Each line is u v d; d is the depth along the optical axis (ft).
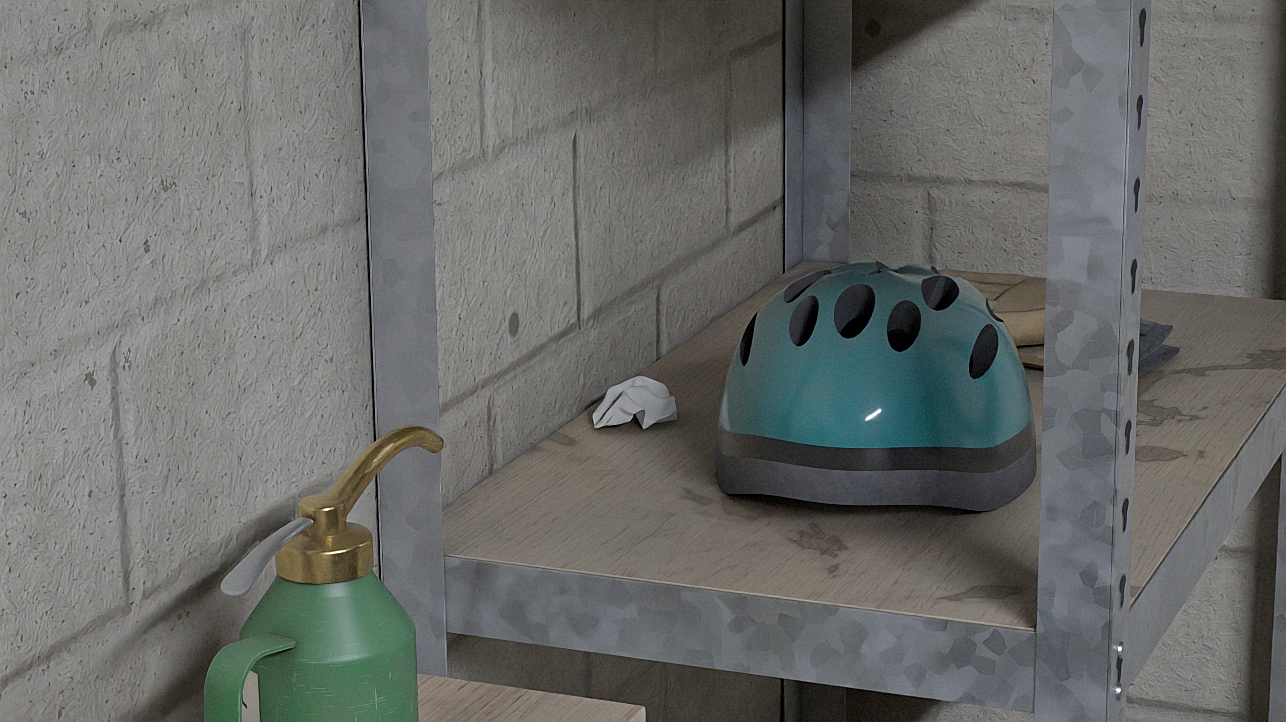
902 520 5.097
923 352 5.019
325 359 4.758
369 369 4.907
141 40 4.153
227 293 4.444
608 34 5.726
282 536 4.064
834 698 7.178
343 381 4.824
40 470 4.016
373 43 4.748
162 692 4.375
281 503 4.665
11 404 3.936
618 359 5.931
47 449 4.027
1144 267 6.820
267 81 4.498
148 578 4.307
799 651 4.749
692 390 5.876
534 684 5.685
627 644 4.864
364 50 4.758
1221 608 6.963
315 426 4.748
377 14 4.732
